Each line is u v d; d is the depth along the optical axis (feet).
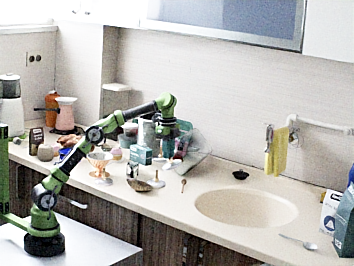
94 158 8.700
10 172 9.778
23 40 10.449
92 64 10.504
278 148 8.204
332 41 7.057
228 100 9.256
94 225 8.534
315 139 8.396
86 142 7.362
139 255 7.748
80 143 7.375
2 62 10.193
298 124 8.537
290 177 8.755
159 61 10.024
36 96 10.976
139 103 10.463
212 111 9.484
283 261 6.349
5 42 10.146
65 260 7.252
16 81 9.811
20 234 7.847
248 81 8.969
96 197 8.405
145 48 10.179
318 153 8.398
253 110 8.993
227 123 9.335
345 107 8.021
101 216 8.402
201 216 7.416
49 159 9.014
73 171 8.706
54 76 11.215
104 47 10.328
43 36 10.789
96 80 10.499
